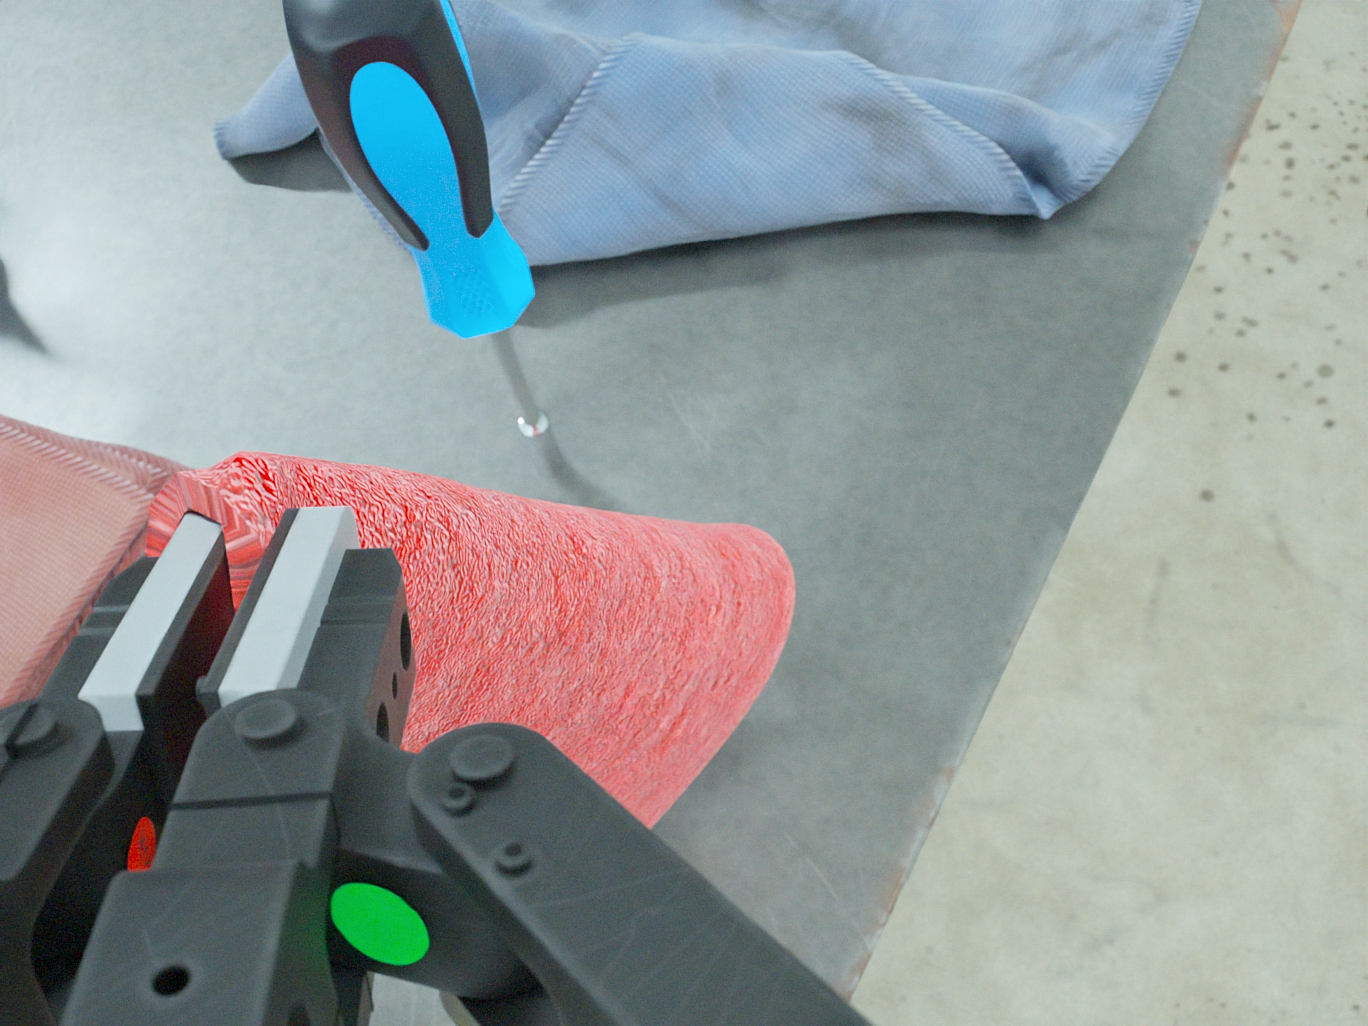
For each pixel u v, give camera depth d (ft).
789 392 1.446
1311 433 4.389
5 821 0.299
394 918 0.321
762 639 1.045
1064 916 3.836
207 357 1.519
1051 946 3.806
